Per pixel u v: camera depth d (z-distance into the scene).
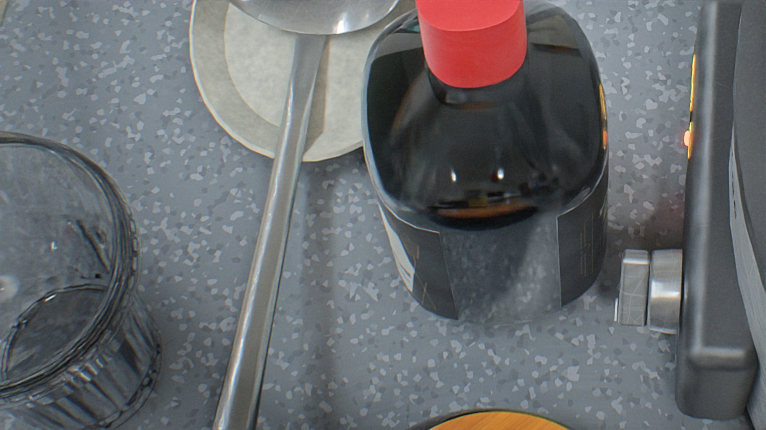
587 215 0.642
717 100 0.661
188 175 0.759
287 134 0.750
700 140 0.656
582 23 0.793
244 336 0.691
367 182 0.758
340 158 0.763
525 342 0.726
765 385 0.624
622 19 0.794
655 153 0.764
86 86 0.778
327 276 0.738
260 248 0.716
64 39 0.789
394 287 0.736
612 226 0.749
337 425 0.710
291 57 0.778
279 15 0.779
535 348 0.725
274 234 0.720
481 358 0.723
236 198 0.754
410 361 0.722
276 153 0.745
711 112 0.660
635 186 0.757
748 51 0.582
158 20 0.793
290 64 0.777
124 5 0.797
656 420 0.711
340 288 0.736
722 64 0.668
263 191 0.756
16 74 0.781
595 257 0.694
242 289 0.736
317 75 0.775
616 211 0.752
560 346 0.725
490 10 0.544
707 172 0.649
